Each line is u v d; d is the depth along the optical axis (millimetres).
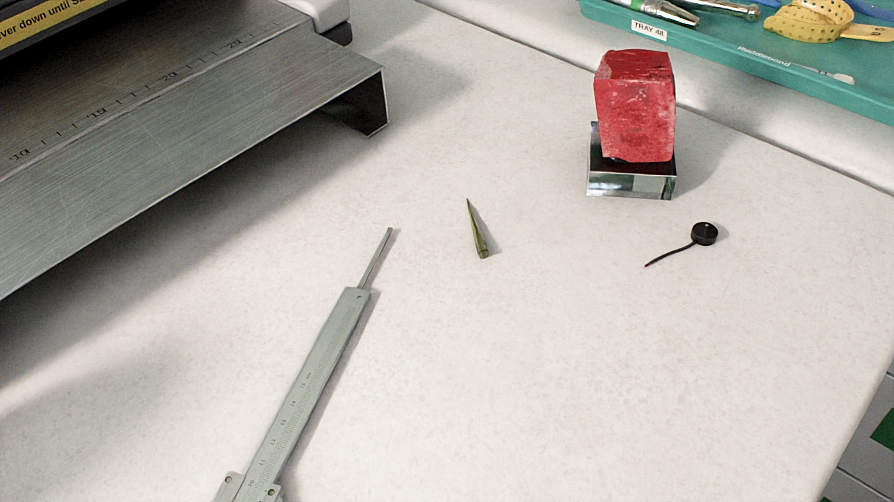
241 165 453
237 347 351
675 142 453
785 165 433
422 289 373
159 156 384
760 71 495
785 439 305
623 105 392
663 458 301
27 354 352
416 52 543
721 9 551
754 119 475
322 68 442
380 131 474
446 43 551
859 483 621
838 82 457
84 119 413
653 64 393
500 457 304
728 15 559
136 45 472
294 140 470
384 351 346
